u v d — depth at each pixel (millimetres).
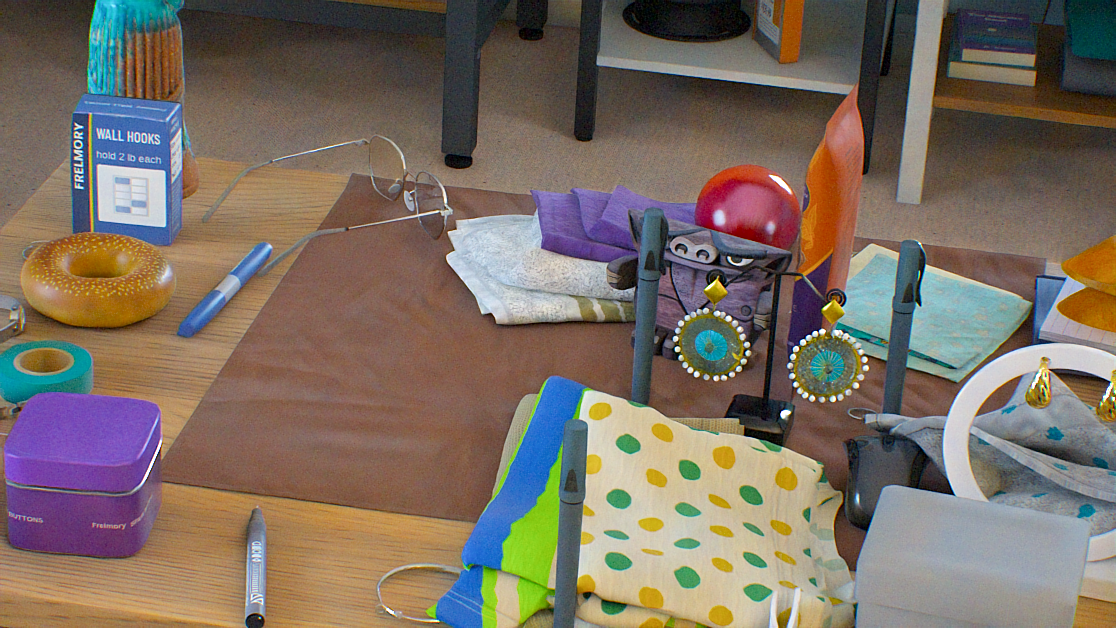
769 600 1481
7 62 4246
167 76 1946
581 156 4019
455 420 1698
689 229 1772
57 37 4355
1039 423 1608
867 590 1440
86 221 1907
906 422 1619
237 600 1499
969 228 3855
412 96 4201
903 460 1602
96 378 1725
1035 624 1420
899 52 4426
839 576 1549
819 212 1678
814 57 4048
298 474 1627
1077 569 1440
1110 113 3828
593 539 1501
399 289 1863
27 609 1497
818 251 1689
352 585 1520
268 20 4473
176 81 1957
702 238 1762
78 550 1529
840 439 1701
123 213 1899
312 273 1879
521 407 1665
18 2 4493
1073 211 3929
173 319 1806
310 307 1831
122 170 1885
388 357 1770
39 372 1725
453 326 1816
